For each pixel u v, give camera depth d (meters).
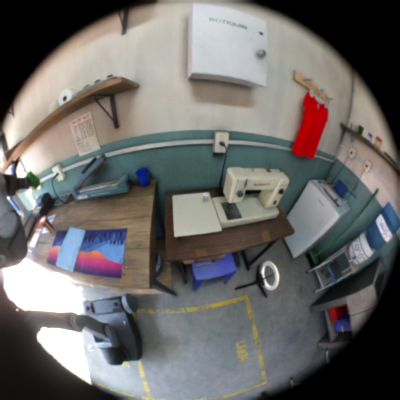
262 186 0.518
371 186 0.327
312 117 0.441
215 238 0.591
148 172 0.642
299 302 0.758
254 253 1.270
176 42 0.221
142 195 0.626
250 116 0.537
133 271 0.357
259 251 1.282
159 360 0.458
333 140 0.613
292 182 0.950
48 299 0.492
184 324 0.767
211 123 0.557
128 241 0.438
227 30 0.131
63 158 0.468
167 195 0.803
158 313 0.828
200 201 0.673
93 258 0.363
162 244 1.169
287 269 1.075
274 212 0.620
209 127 0.572
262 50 0.174
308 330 0.461
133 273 0.352
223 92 0.439
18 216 0.091
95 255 0.374
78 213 0.522
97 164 0.490
